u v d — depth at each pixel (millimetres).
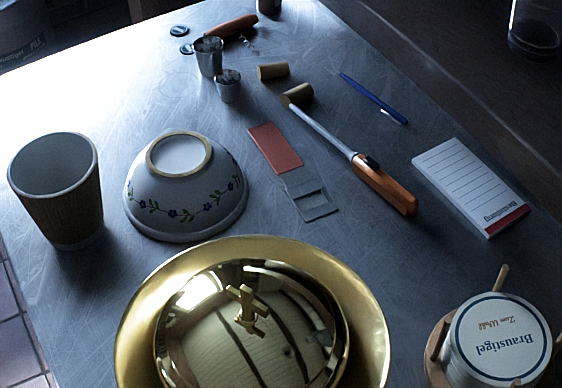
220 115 909
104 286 739
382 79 942
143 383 617
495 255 733
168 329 618
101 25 2668
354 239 762
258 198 810
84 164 767
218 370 578
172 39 1033
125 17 2693
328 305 625
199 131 891
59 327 707
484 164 813
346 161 841
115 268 754
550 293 694
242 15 1066
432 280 718
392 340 674
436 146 838
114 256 766
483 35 676
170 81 964
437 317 688
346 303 662
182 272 698
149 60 1001
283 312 605
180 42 1026
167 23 1064
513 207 765
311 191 807
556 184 549
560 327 665
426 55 657
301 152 855
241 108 916
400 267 732
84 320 711
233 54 997
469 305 633
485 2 719
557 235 745
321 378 585
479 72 635
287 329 595
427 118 885
